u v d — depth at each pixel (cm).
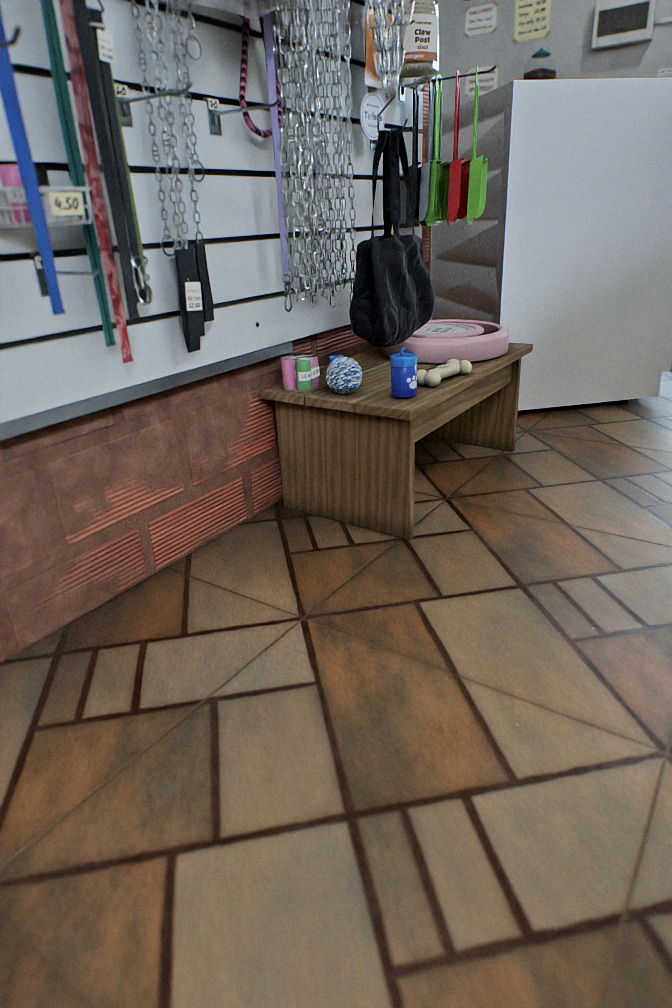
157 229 92.8
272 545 119.4
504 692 80.3
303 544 119.2
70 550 96.1
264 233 111.3
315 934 54.3
